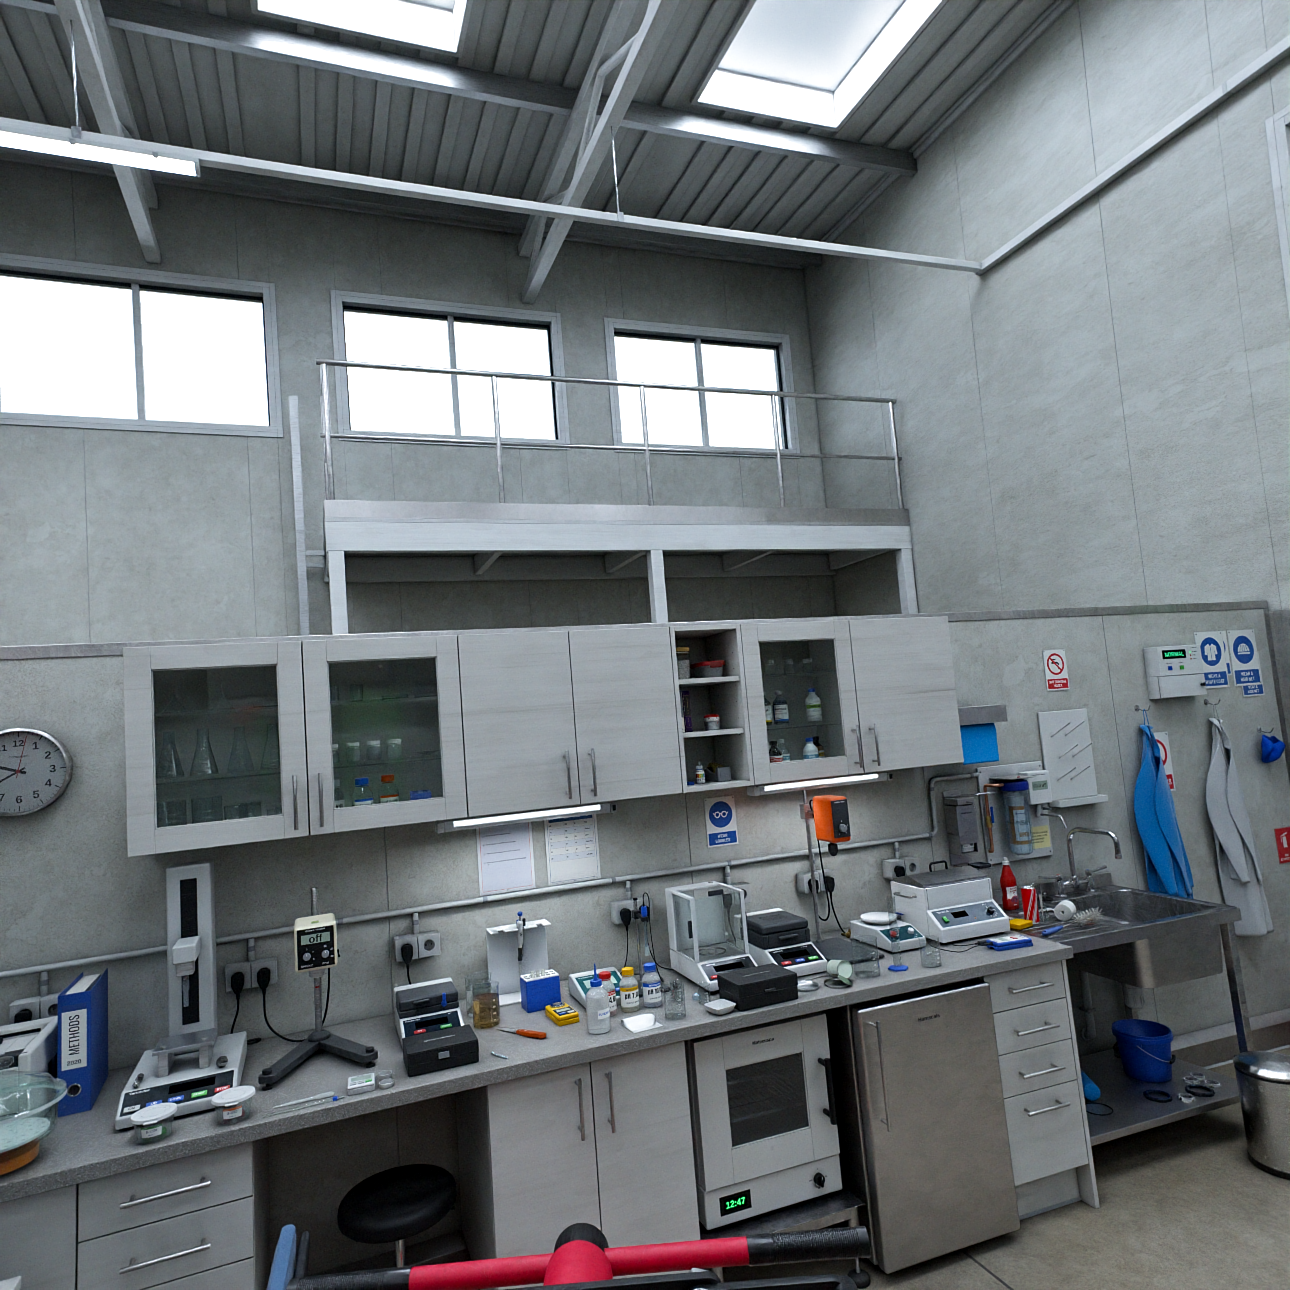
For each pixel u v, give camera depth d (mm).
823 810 3356
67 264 6698
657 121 6568
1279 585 4822
